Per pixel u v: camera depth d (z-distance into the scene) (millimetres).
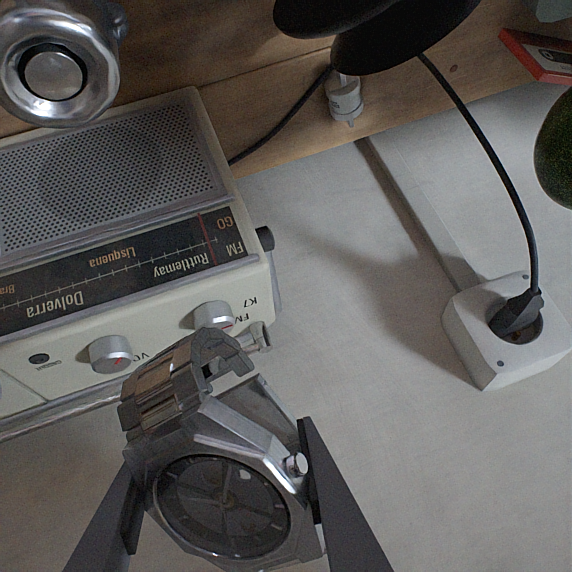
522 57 432
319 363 415
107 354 295
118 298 289
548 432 377
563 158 272
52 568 359
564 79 433
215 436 121
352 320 430
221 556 137
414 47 273
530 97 532
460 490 364
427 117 529
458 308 385
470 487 364
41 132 359
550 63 434
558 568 338
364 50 292
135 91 374
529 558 341
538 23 457
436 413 390
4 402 326
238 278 301
